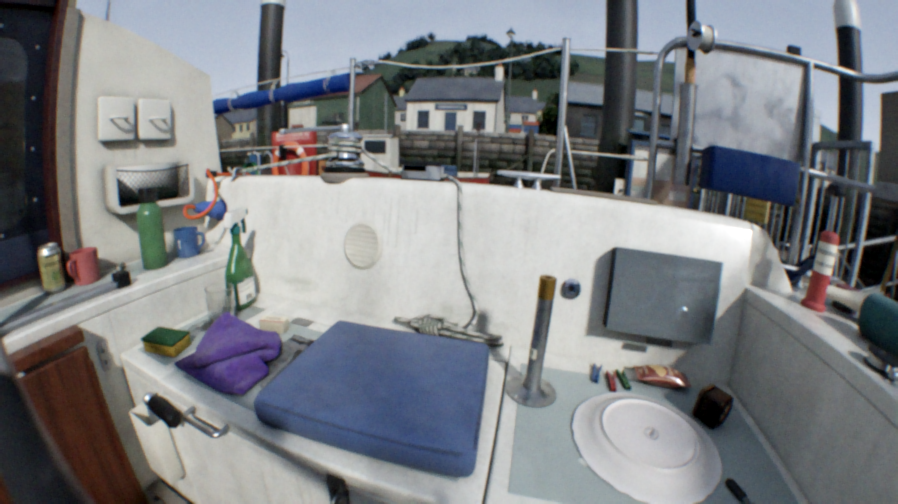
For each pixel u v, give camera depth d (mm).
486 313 843
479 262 843
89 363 501
